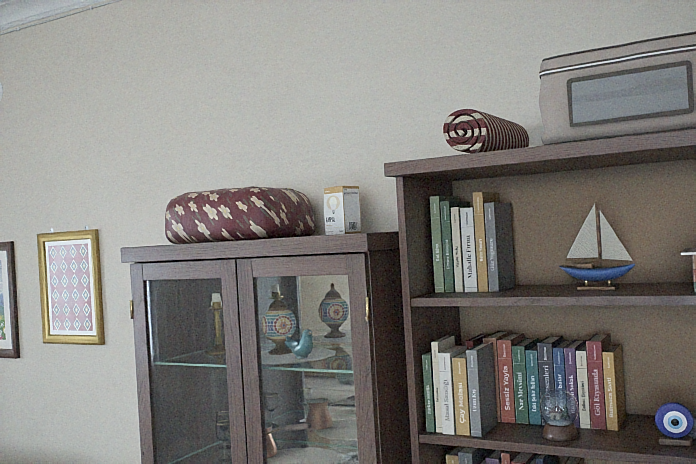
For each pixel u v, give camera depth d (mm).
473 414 1564
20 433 2755
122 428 2496
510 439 1530
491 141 1538
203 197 1865
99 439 2552
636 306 1665
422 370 1646
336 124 2061
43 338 2648
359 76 2022
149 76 2397
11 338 2744
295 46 2120
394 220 1981
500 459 1657
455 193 1869
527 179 1779
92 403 2564
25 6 2640
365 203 2023
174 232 1893
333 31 2058
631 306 1671
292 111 2131
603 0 1707
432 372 1621
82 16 2540
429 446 1658
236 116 2230
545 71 1472
